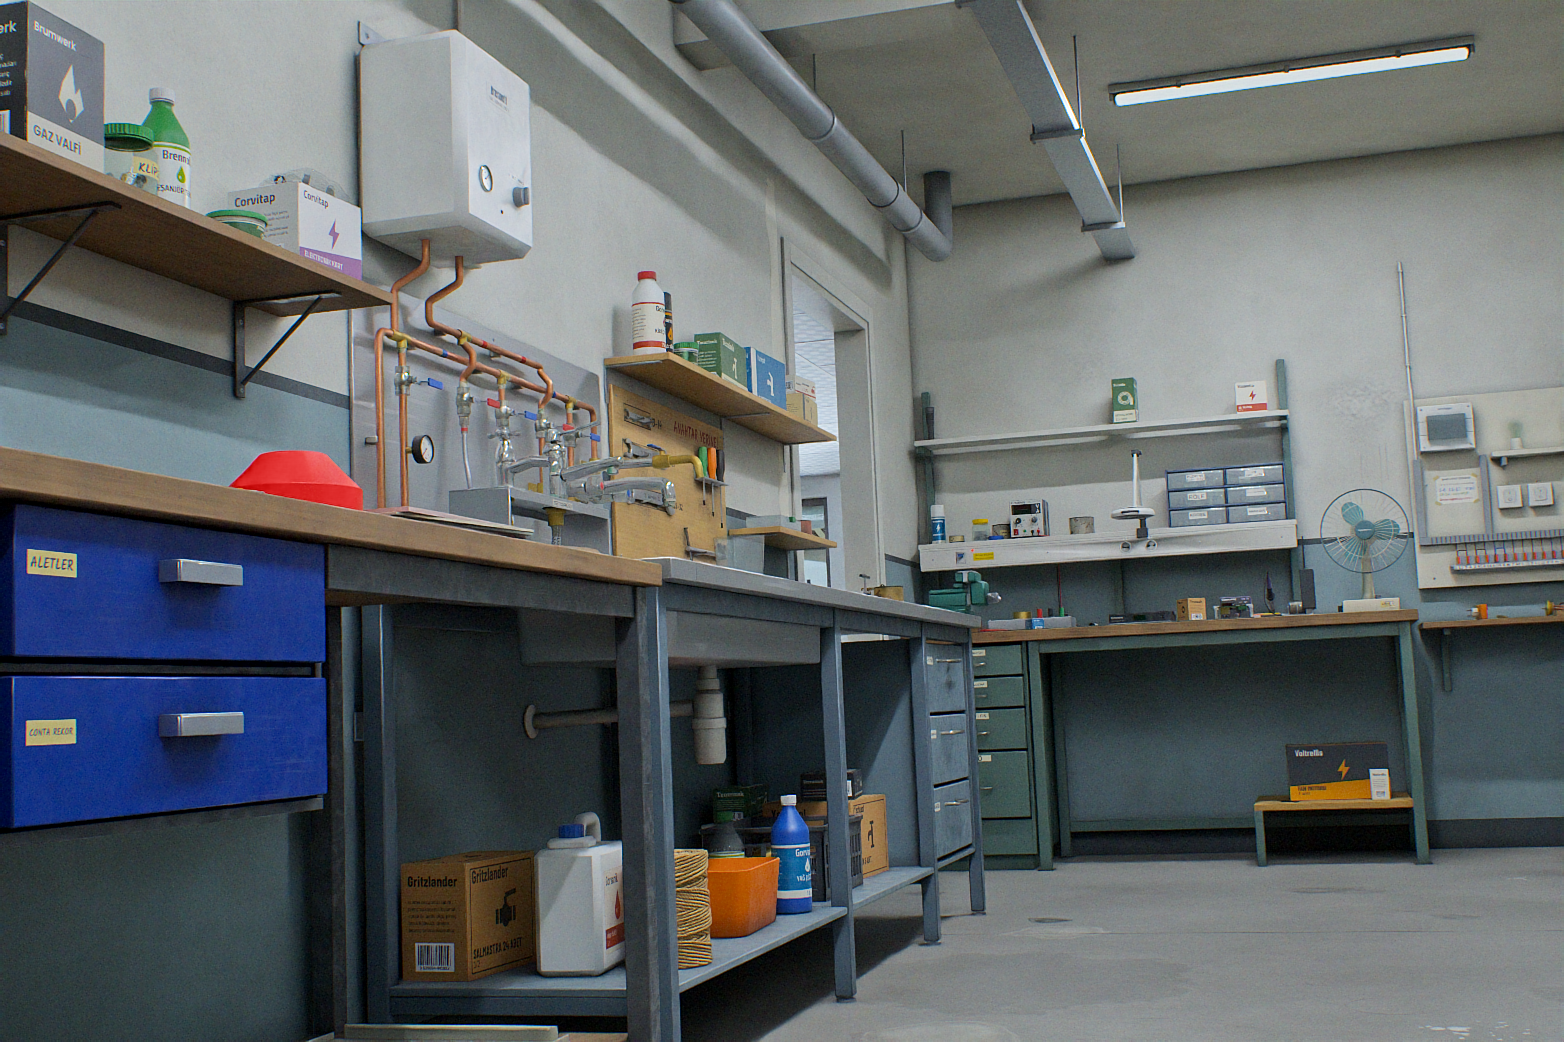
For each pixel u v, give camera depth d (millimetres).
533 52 4011
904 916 5401
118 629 1564
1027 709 6730
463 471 3511
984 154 6907
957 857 5111
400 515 2107
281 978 2803
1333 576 7027
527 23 3991
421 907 3069
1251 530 6912
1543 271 6915
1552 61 6138
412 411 3329
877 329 7047
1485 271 6976
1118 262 7391
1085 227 6840
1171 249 7334
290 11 3039
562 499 3382
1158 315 7323
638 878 2706
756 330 5489
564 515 3624
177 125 2521
